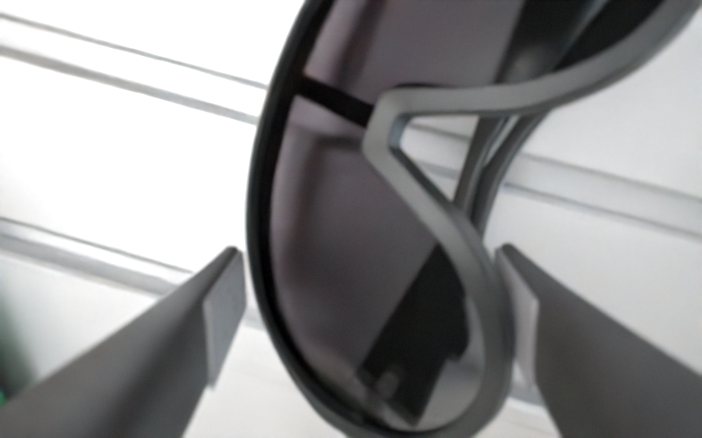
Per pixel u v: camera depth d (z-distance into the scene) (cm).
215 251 18.6
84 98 18.3
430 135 18.4
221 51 17.6
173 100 18.1
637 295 17.2
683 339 17.3
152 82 19.2
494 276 13.5
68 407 8.6
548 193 18.0
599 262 17.2
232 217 18.4
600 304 17.4
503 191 17.3
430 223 13.4
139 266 20.3
